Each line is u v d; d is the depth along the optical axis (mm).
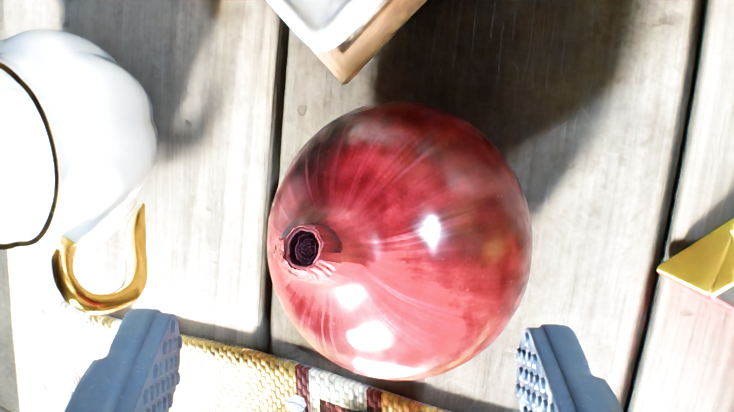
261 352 313
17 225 303
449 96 256
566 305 254
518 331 263
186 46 298
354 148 212
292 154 287
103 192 264
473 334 211
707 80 219
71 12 321
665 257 239
